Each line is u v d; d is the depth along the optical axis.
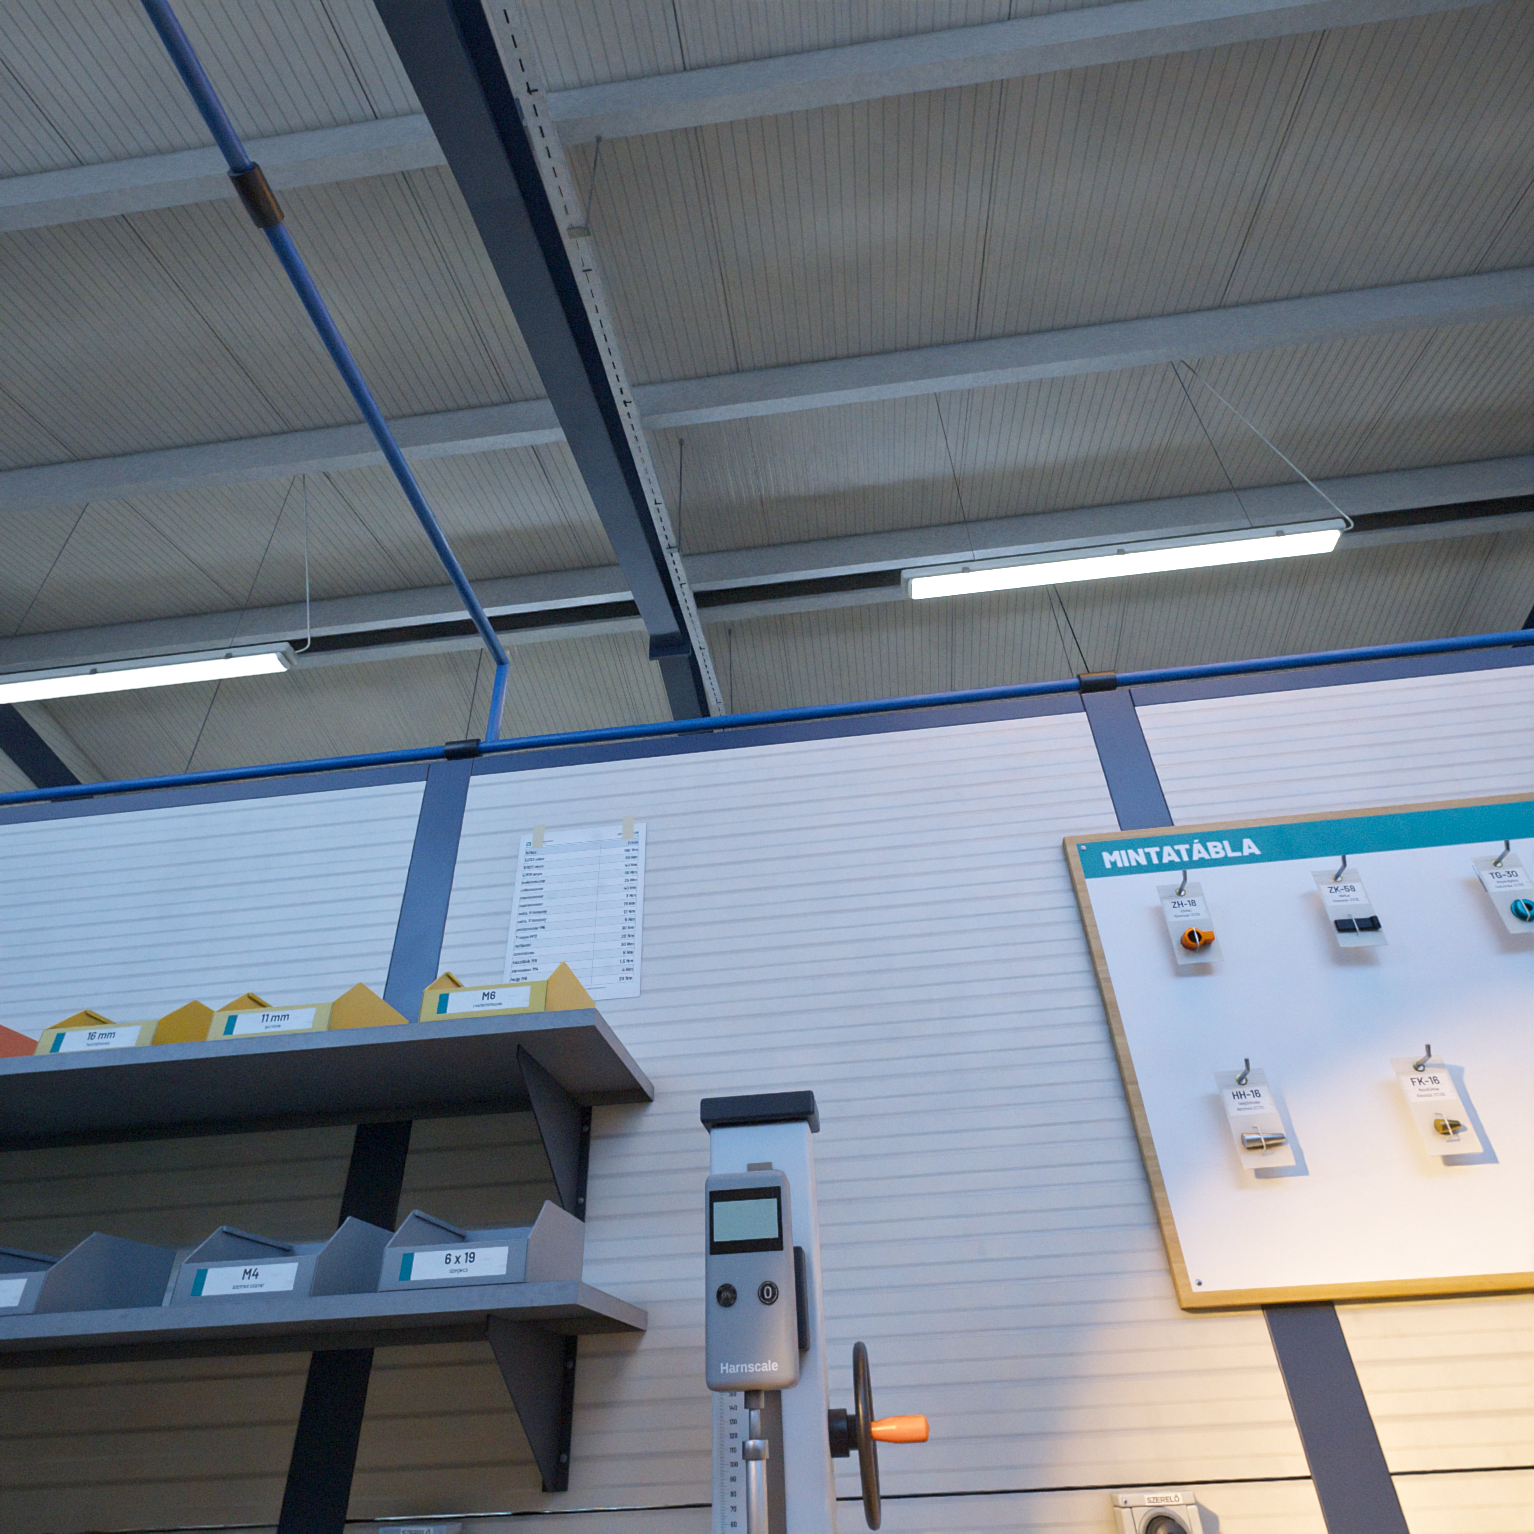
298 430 4.231
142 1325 0.935
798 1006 1.353
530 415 4.090
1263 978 1.279
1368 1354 1.050
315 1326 1.124
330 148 2.971
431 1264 0.945
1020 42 2.808
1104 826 1.458
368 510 4.735
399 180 3.244
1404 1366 1.040
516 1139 1.294
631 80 2.993
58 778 5.918
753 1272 0.783
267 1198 1.289
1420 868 1.340
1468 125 3.305
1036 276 3.749
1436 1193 1.113
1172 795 1.473
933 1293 1.132
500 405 4.160
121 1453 1.138
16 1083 1.189
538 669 5.823
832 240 3.551
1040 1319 1.105
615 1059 1.209
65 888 1.625
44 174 3.130
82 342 3.748
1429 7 2.752
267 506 4.662
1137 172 3.384
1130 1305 1.103
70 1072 1.165
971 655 5.809
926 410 4.360
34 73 2.877
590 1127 1.288
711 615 5.304
